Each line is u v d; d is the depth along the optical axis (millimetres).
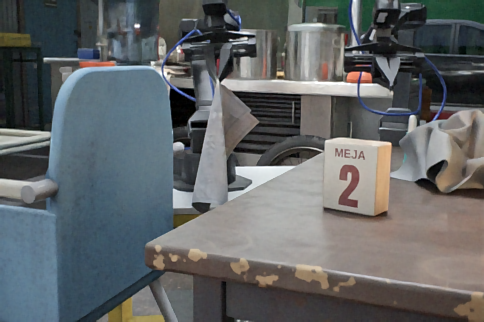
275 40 2980
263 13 7245
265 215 668
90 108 865
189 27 1568
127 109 959
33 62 6952
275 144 2824
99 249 913
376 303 486
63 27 7898
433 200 751
